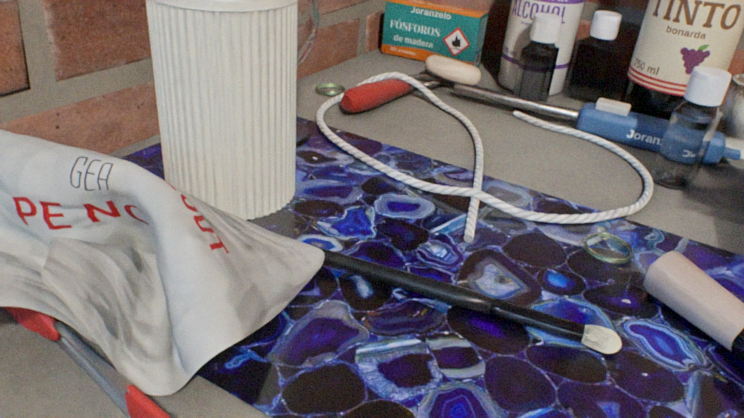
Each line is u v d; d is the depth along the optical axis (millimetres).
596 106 509
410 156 452
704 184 454
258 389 247
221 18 296
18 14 345
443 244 351
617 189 435
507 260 342
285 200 373
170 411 236
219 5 292
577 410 250
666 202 423
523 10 566
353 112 513
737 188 452
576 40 635
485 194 387
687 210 415
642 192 434
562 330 284
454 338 283
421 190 407
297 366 260
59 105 387
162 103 331
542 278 330
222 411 238
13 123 364
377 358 268
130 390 214
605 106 505
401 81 557
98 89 408
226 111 321
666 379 270
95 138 417
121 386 216
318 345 272
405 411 243
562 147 494
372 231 358
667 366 277
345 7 633
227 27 298
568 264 344
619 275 338
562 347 283
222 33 300
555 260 346
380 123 508
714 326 286
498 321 296
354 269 314
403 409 244
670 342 292
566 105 584
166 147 345
